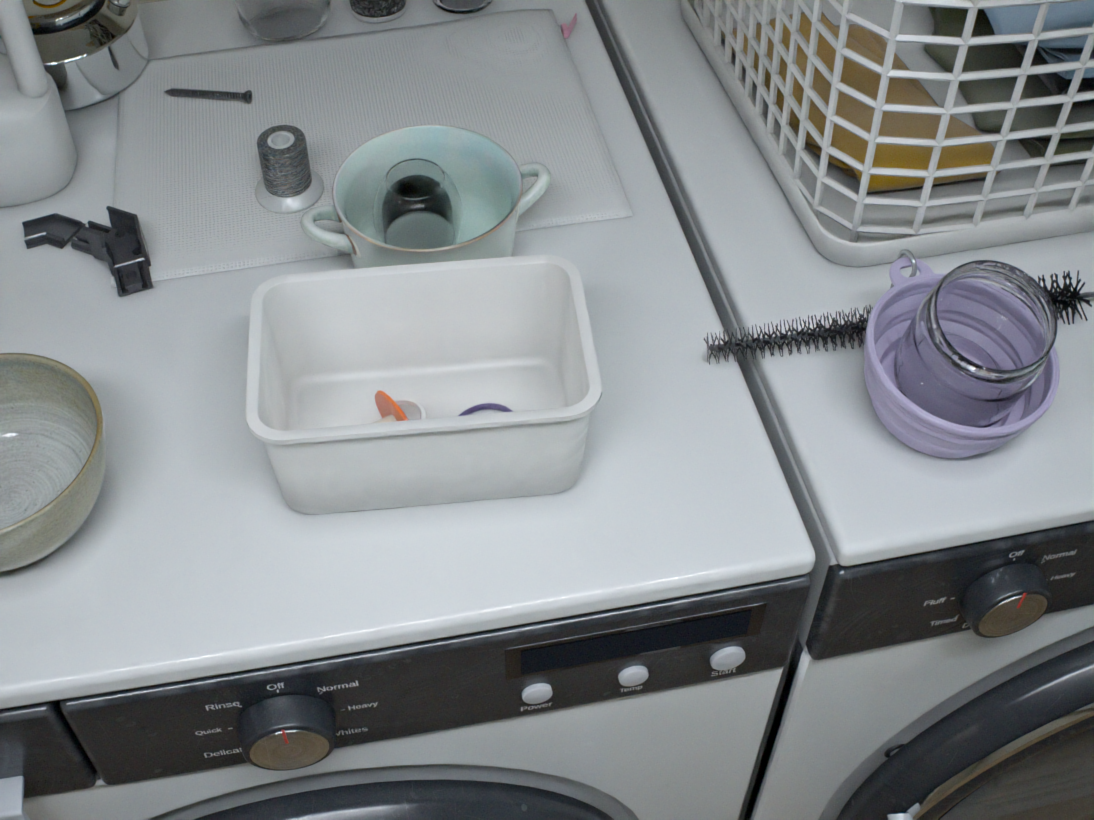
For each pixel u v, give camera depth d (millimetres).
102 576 789
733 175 1049
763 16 985
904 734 1070
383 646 778
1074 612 949
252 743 785
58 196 1028
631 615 807
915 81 1128
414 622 772
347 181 935
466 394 885
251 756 795
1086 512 835
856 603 854
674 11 1211
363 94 1113
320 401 879
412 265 842
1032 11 1041
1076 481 844
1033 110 1088
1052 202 1027
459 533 814
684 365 909
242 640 761
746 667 888
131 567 794
